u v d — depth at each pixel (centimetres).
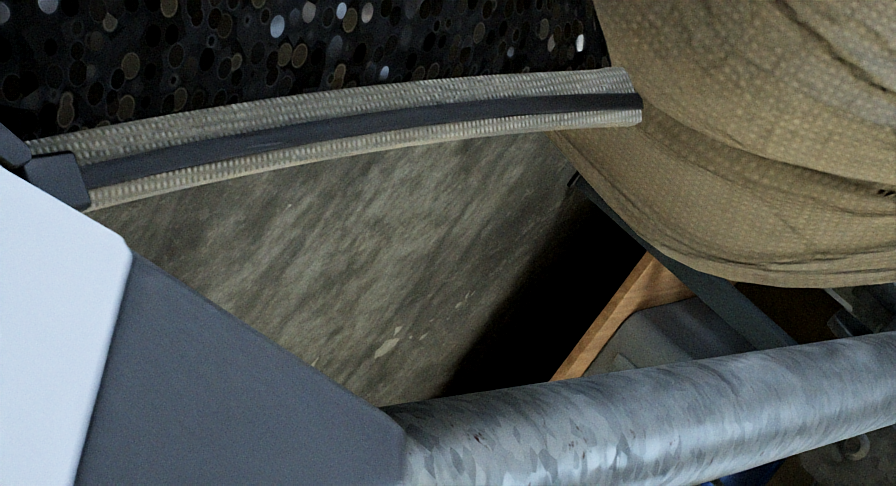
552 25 42.8
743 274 54.4
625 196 54.3
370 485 5.8
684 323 357.3
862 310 140.3
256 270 277.1
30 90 30.1
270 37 34.6
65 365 5.3
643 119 51.6
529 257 354.9
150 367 5.5
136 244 247.1
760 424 89.6
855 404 103.5
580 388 75.6
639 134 52.1
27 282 5.5
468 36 39.9
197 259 261.9
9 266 5.5
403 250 310.6
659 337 347.0
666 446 79.0
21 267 5.5
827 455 141.0
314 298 298.2
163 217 247.5
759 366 93.2
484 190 318.1
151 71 32.3
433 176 299.6
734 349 359.2
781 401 92.6
